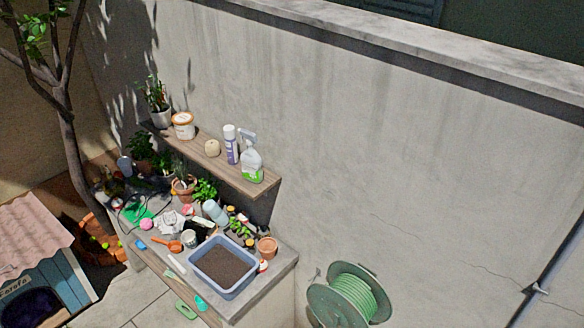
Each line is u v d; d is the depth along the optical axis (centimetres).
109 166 340.5
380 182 143.5
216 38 168.7
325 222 179.6
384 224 152.9
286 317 242.8
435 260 143.4
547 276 112.6
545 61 98.3
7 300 222.9
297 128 160.8
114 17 224.8
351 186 155.4
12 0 136.9
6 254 228.8
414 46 106.8
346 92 133.9
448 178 122.4
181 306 274.5
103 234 321.1
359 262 176.6
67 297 255.6
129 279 294.9
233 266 195.2
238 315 185.2
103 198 243.4
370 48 119.0
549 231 107.6
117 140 329.7
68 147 245.9
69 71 222.4
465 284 138.9
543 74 92.4
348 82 131.2
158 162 241.3
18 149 277.2
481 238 124.6
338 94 136.8
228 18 157.0
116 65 255.7
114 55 250.3
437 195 128.5
